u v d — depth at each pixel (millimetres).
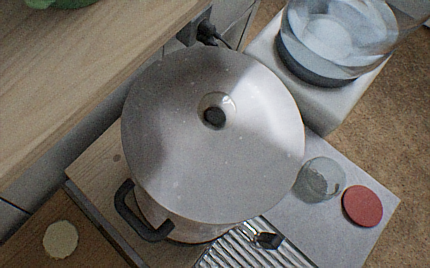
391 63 2127
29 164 259
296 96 1009
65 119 259
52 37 291
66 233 889
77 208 922
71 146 874
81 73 276
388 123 1952
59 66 279
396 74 2093
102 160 811
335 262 866
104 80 273
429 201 1764
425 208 1749
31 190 856
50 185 928
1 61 281
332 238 891
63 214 915
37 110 262
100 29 295
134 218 454
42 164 813
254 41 1075
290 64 1009
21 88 270
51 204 927
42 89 270
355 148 1887
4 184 249
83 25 297
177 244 690
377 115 1974
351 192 931
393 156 1868
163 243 732
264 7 2318
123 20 299
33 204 921
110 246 881
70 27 296
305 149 996
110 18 300
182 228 508
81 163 808
